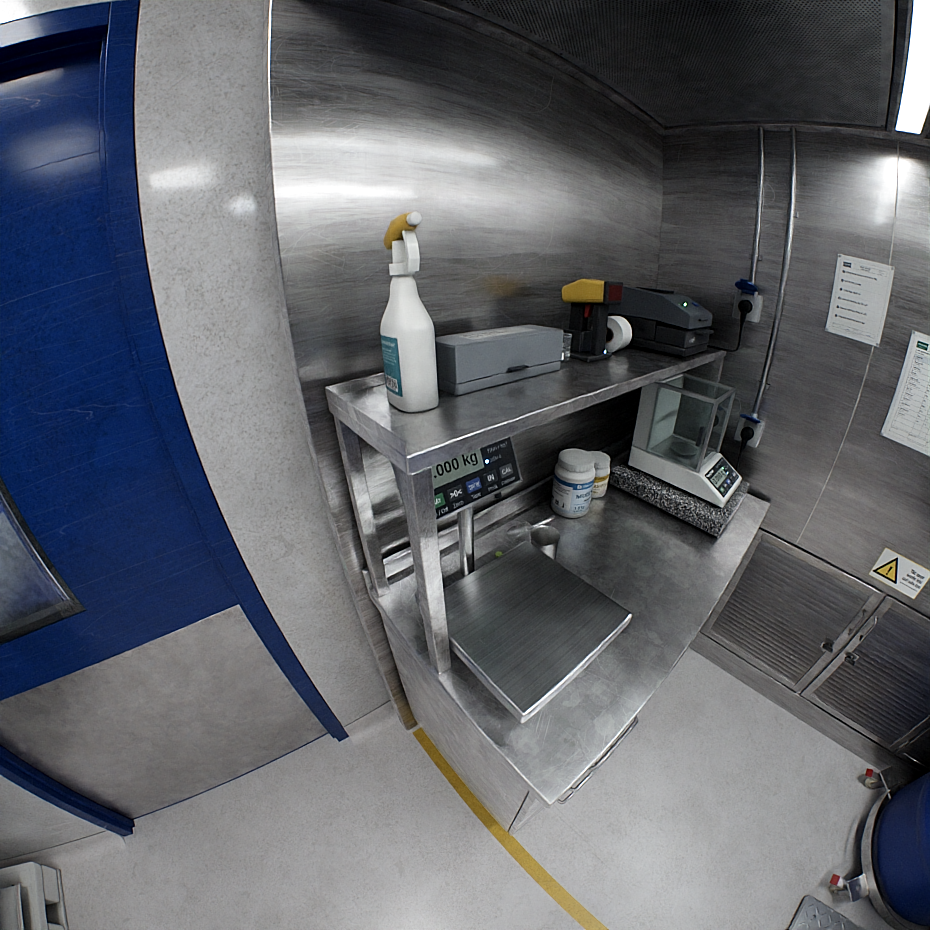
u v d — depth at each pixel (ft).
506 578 2.426
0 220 0.796
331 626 3.172
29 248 0.986
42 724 1.591
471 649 1.948
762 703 3.846
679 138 2.780
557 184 2.389
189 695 2.580
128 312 1.414
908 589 2.191
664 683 4.490
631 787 3.290
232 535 2.285
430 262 2.080
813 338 2.608
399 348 1.529
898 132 1.059
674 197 3.168
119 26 0.610
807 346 2.685
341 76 1.261
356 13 1.085
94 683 1.925
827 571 3.009
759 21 0.832
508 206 2.229
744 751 3.327
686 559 2.820
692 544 2.974
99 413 1.597
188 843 2.406
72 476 1.573
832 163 1.758
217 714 2.845
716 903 1.825
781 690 3.679
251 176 1.518
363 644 3.538
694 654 4.826
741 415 3.210
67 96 0.719
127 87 0.849
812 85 1.174
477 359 1.846
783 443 3.190
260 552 2.469
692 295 3.504
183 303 1.598
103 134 0.942
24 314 1.101
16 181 0.766
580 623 2.063
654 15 1.098
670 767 3.410
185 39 0.876
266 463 2.278
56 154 0.856
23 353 1.166
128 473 1.826
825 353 2.555
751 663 4.055
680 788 3.143
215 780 3.081
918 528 2.070
